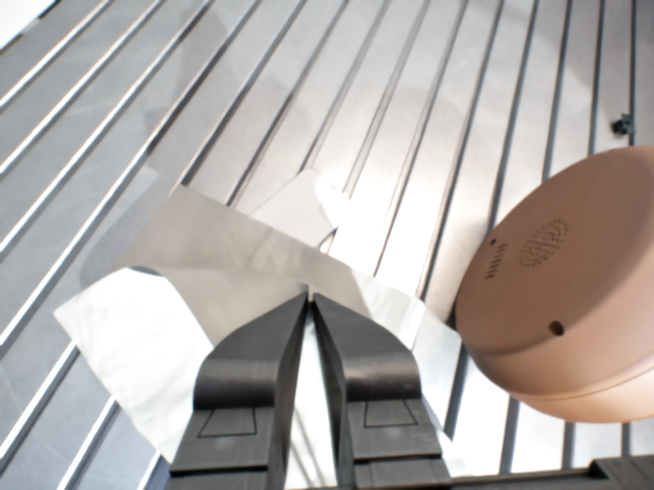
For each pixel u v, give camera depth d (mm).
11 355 207
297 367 108
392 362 69
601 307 118
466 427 221
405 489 53
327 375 105
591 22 396
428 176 290
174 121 296
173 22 322
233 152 277
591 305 120
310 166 295
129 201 252
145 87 291
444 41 355
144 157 274
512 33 372
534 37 374
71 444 195
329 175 280
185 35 327
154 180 260
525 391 151
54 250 233
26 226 242
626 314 113
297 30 337
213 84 301
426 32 357
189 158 271
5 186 246
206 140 279
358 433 60
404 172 303
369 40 360
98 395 205
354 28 347
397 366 69
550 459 220
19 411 197
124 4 324
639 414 120
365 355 71
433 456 58
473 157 303
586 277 129
